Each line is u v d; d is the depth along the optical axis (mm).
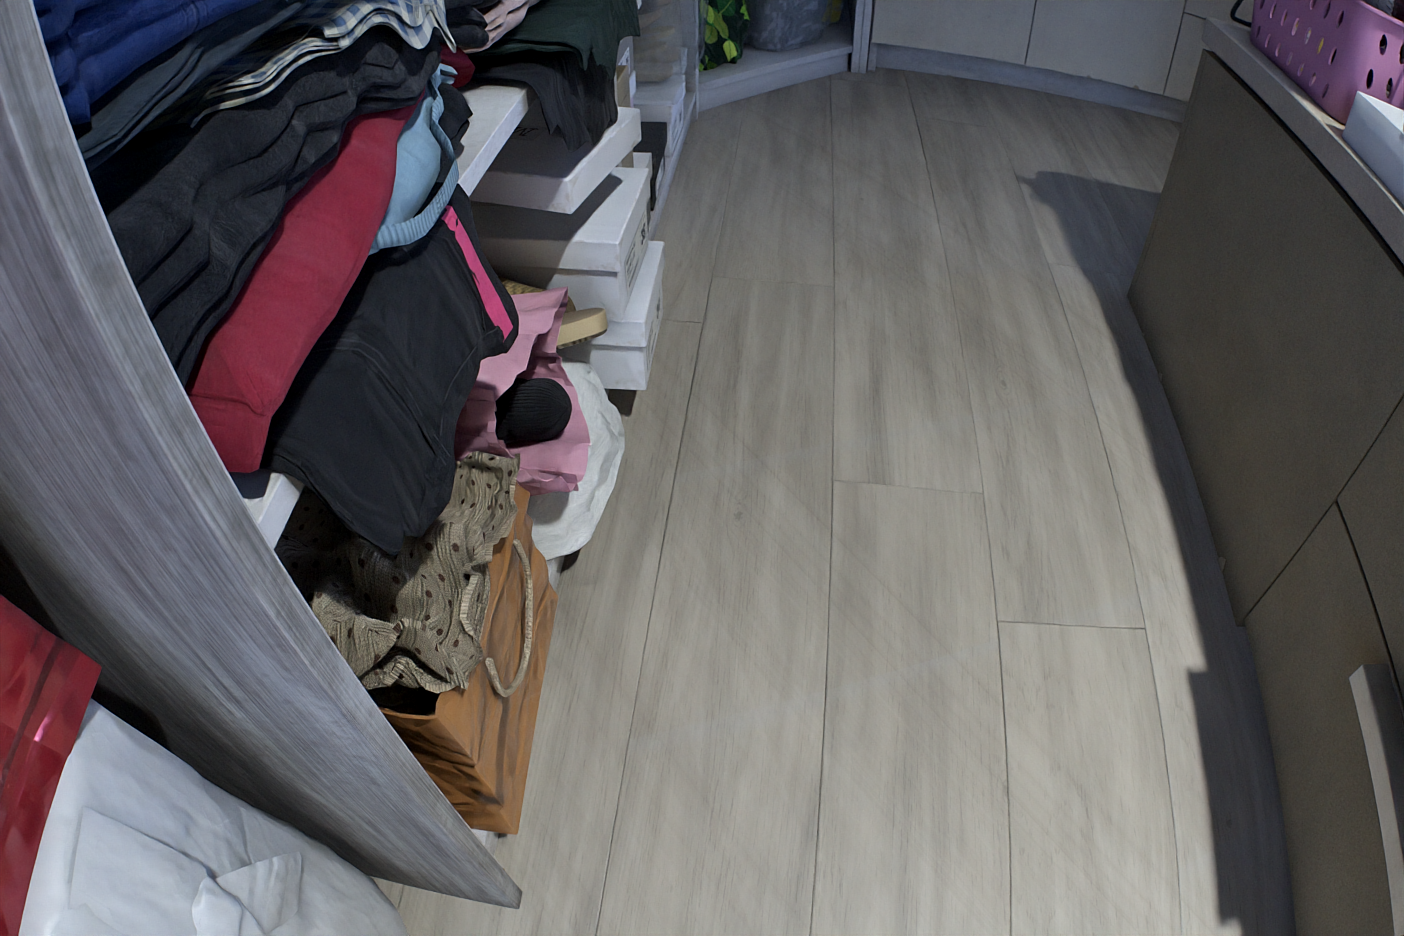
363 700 366
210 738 429
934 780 735
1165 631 830
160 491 232
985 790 726
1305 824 614
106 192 251
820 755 755
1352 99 605
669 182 1389
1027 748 752
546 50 562
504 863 683
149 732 457
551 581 809
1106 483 968
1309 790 621
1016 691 792
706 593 871
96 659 371
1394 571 544
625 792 731
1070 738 756
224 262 279
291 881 420
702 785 736
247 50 323
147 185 247
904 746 758
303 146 323
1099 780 725
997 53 1682
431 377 429
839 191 1398
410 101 388
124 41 204
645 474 976
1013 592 868
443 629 503
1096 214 1395
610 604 862
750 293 1198
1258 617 780
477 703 543
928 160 1491
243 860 393
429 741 518
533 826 707
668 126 1292
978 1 1590
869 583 878
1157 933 617
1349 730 577
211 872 349
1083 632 834
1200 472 957
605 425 818
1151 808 700
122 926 259
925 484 966
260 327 302
